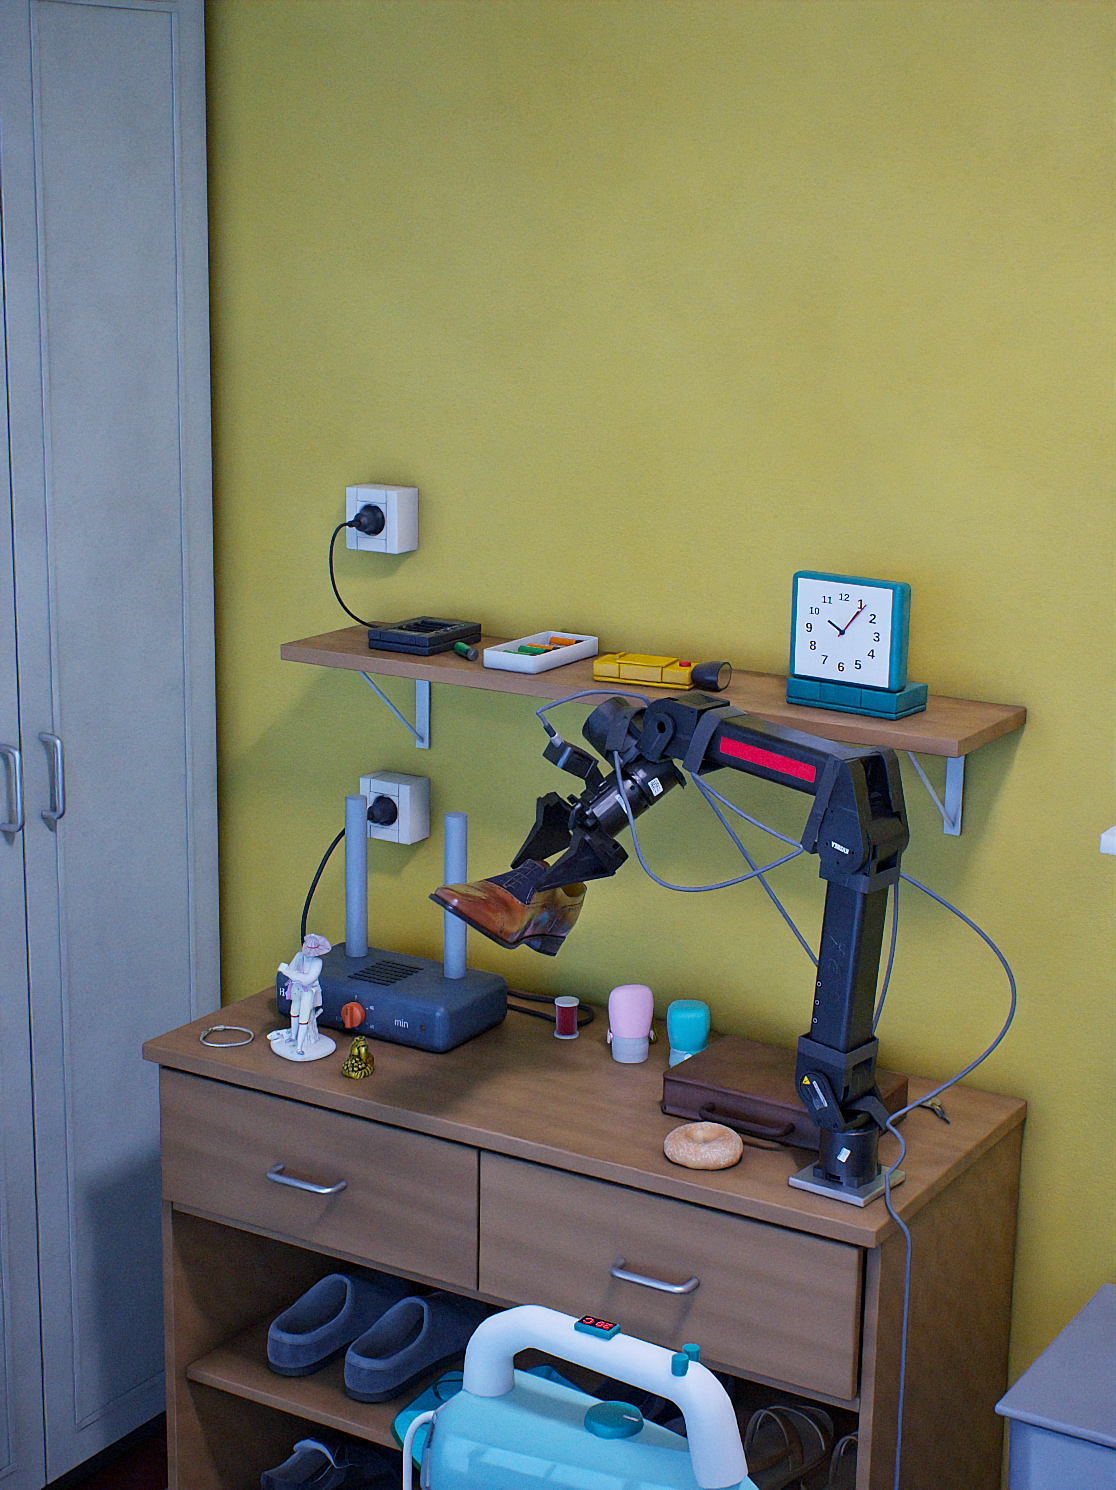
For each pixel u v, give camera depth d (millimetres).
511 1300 2741
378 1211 2819
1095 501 2660
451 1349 3100
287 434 3217
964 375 2712
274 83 3123
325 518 3211
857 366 2776
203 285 3200
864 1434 2553
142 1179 3339
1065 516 2681
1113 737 2700
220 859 3418
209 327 3252
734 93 2793
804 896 2942
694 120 2825
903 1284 2569
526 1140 2683
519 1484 1699
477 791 3165
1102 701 2699
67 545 3045
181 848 3316
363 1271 3239
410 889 3253
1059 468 2674
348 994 2983
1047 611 2713
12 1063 3085
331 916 3332
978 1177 2726
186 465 3215
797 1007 2976
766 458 2858
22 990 3082
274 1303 3237
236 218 3195
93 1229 3264
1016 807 2776
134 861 3236
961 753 2591
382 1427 2946
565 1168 2660
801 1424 2939
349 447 3169
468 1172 2739
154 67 3064
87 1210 3248
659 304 2894
